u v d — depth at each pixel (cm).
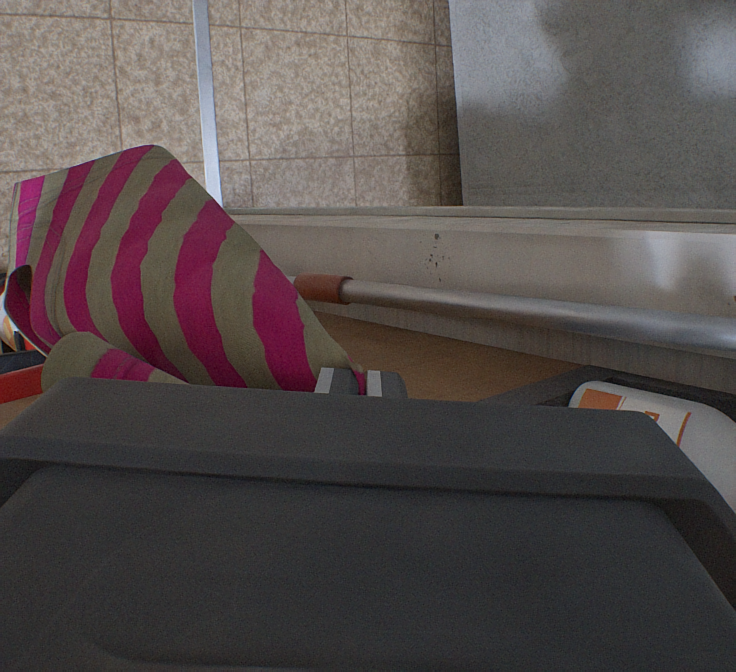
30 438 8.7
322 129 145.2
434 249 74.4
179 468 8.6
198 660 5.3
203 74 127.7
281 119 139.1
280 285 20.6
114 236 25.2
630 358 59.5
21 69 109.1
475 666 5.6
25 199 31.8
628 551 7.5
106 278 23.5
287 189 142.2
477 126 154.8
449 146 167.0
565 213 72.0
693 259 52.2
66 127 114.8
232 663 5.3
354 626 6.1
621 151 135.9
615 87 133.5
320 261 91.2
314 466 8.6
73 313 24.2
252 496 8.2
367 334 80.5
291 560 7.0
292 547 7.3
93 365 17.6
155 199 26.7
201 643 5.7
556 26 137.8
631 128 133.5
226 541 7.3
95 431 9.0
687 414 47.9
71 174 31.4
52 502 7.7
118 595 6.3
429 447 9.2
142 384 10.6
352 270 85.9
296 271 96.0
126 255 23.6
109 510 7.7
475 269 69.9
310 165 144.6
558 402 54.7
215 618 6.1
